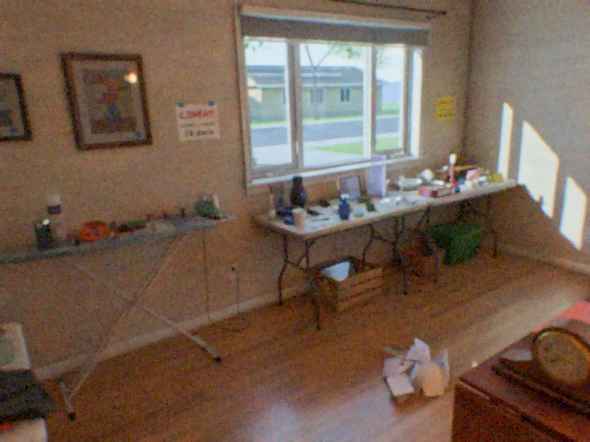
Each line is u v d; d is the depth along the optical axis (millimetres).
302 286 3673
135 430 2213
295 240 3550
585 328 1165
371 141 3939
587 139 3659
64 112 2437
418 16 3854
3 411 1215
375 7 3558
